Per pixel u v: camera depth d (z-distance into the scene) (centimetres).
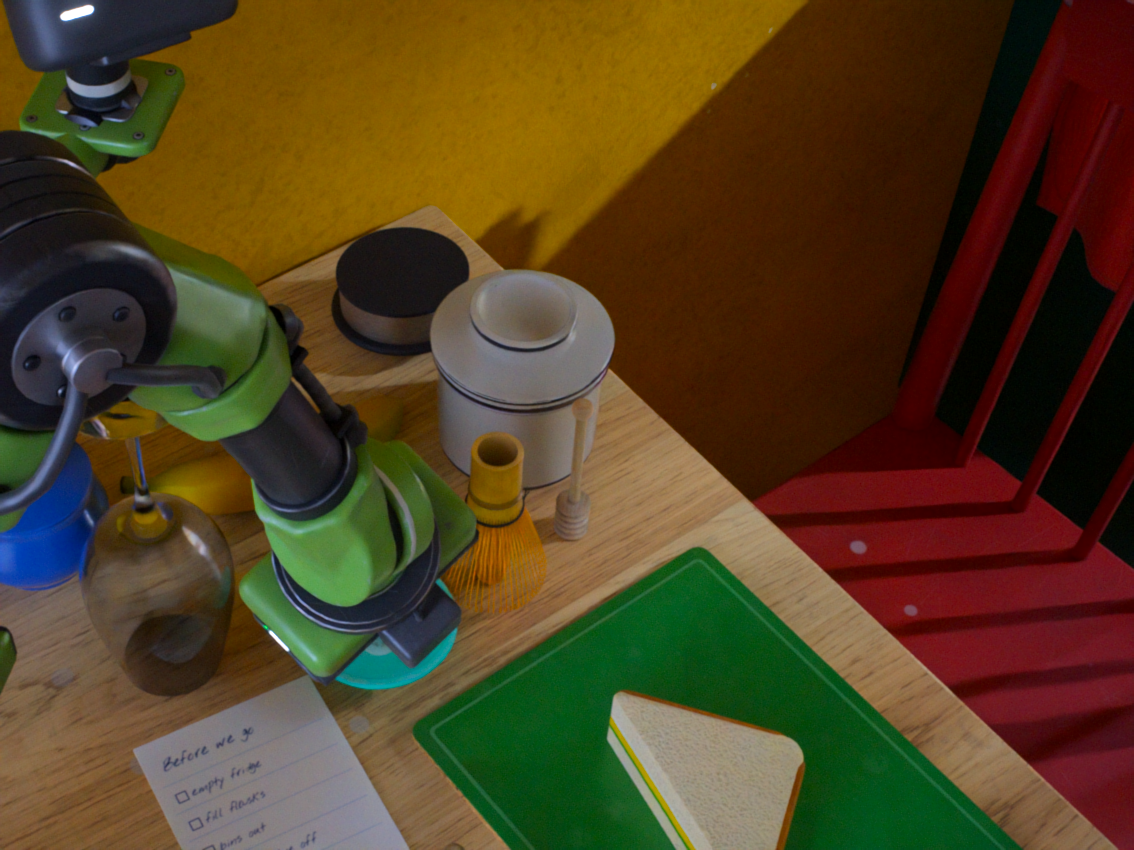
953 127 168.7
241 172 115.7
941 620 142.5
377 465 67.3
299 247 123.9
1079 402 140.9
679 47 135.1
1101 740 135.9
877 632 104.5
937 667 139.7
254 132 114.1
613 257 148.3
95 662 102.5
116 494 110.1
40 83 83.1
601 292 150.6
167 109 82.2
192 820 96.2
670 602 104.8
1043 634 141.8
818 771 98.0
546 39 125.3
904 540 147.4
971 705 137.6
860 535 147.6
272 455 60.8
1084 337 172.2
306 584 69.4
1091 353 137.8
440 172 127.7
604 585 106.3
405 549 68.1
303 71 113.2
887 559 146.1
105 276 48.7
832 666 103.0
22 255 47.6
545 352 104.4
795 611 105.3
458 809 97.0
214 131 111.9
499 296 106.6
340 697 101.3
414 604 74.6
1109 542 182.6
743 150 149.6
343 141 119.6
